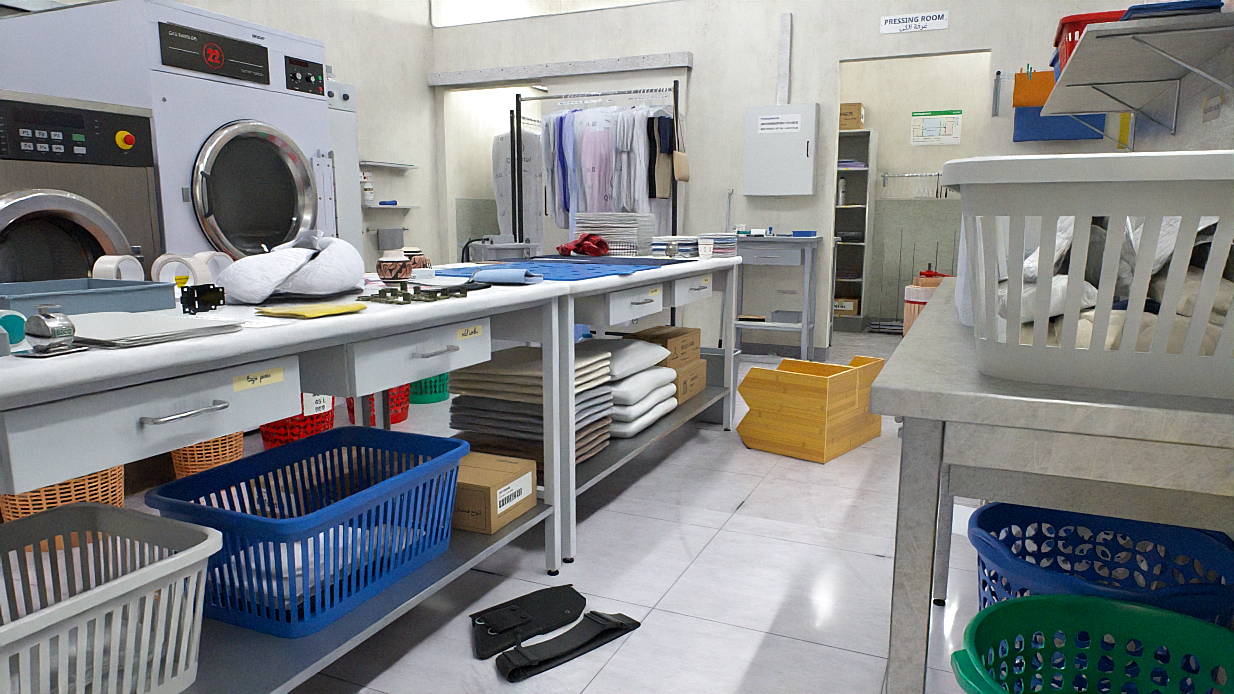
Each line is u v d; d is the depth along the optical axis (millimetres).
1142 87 2779
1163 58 2277
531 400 2442
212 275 3515
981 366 773
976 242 734
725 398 3866
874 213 7448
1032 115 4943
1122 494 914
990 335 745
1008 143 5109
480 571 2341
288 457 1939
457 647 1927
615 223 3741
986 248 722
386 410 2618
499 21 6466
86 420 1065
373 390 1572
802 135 5504
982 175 685
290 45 3815
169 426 1176
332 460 2070
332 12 5712
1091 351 698
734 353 3981
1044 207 681
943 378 745
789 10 5536
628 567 2371
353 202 5156
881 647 1932
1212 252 638
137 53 3204
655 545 2531
